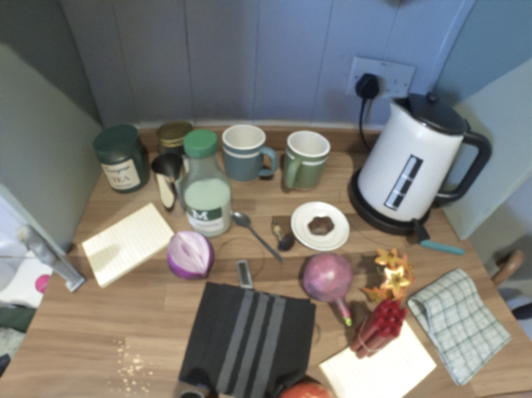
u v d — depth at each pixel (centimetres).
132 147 43.4
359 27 41.0
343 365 30.1
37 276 74.0
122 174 45.0
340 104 53.6
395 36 42.1
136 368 28.6
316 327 34.6
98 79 43.7
